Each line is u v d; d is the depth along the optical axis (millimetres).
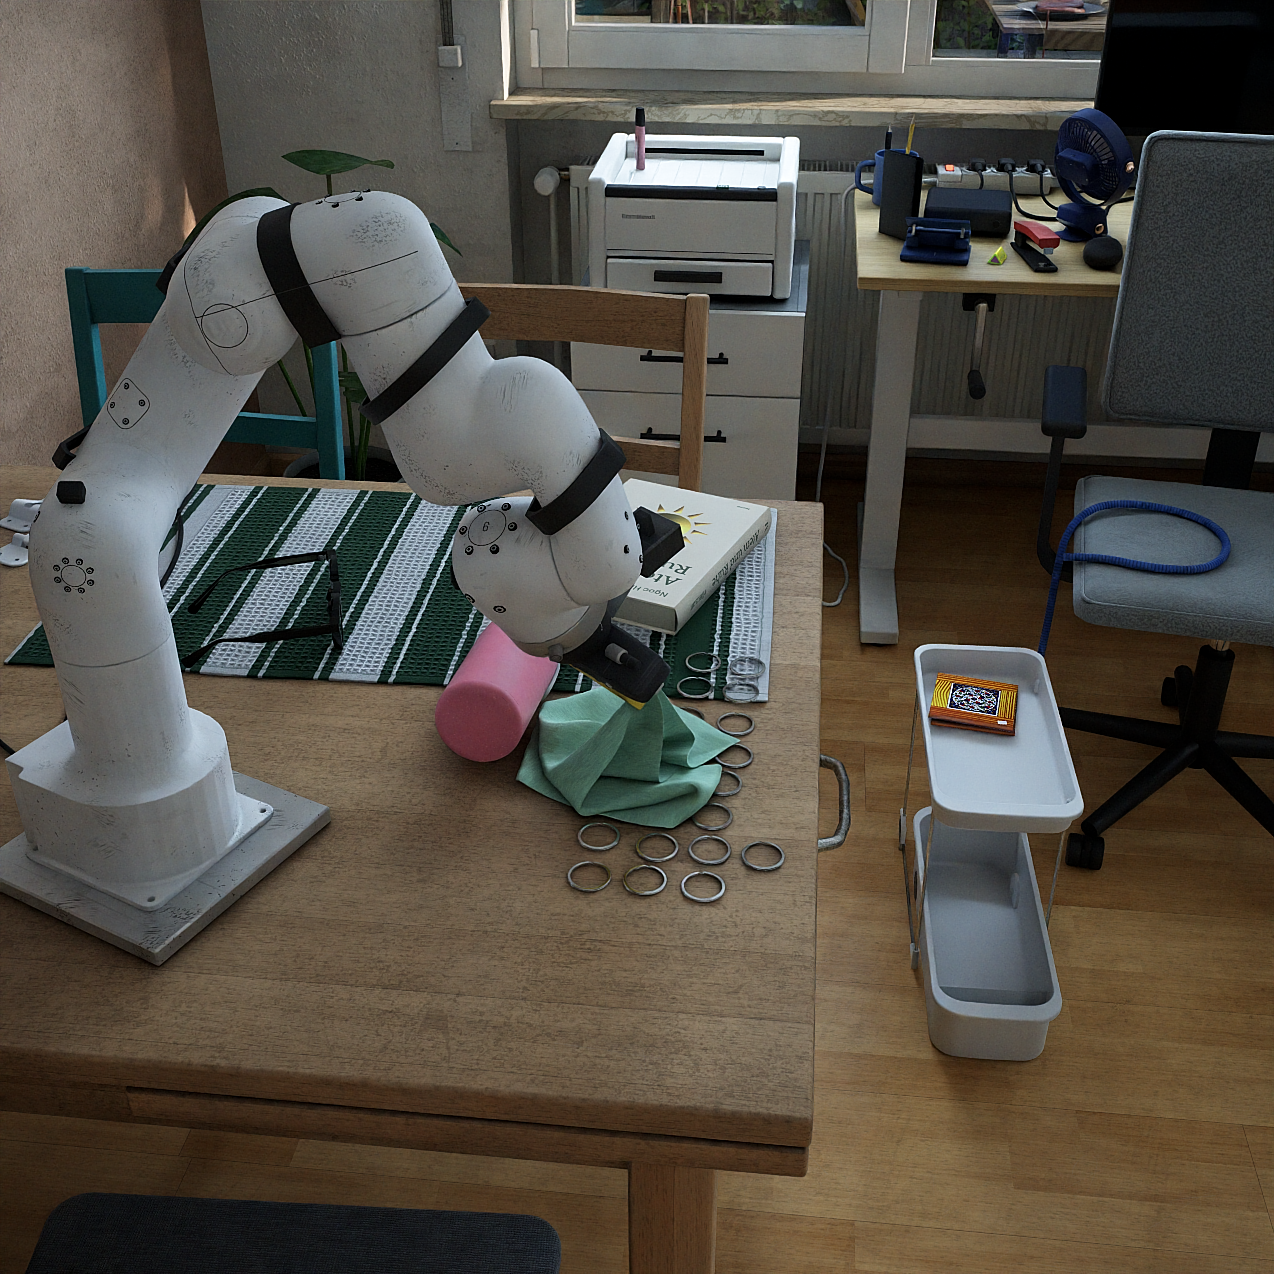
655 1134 914
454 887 1068
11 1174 1760
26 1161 1776
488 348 3203
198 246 869
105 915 1022
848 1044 1930
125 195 2637
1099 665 2717
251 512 1584
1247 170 2107
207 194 2995
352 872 1082
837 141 3030
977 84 2943
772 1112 891
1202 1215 1704
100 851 1028
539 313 1909
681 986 982
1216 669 2230
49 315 2395
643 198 2563
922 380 3154
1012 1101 1848
